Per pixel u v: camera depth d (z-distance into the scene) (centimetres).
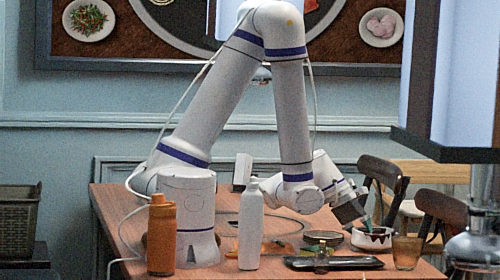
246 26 399.6
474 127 209.8
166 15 501.2
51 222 515.1
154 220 367.4
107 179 515.0
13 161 508.4
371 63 517.4
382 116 529.8
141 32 500.8
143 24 500.4
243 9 404.6
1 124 502.4
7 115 504.0
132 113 512.5
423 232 435.7
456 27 206.4
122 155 515.1
